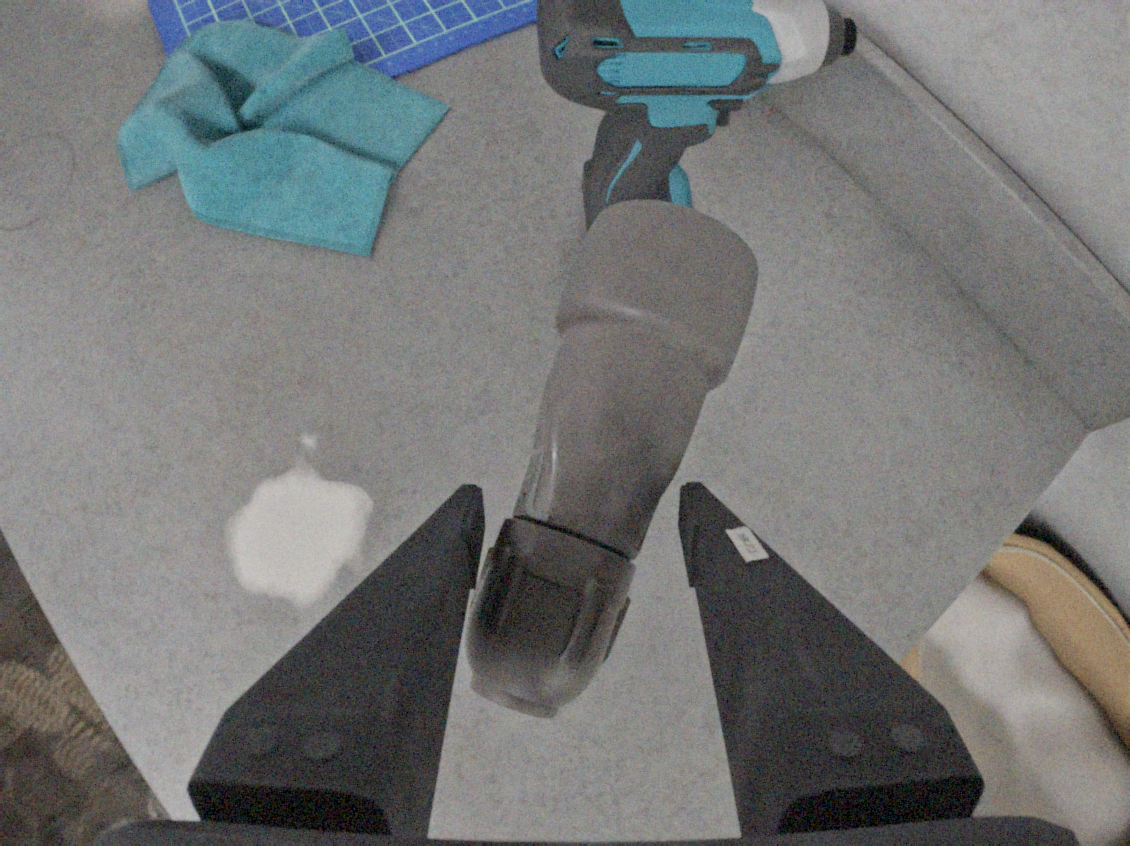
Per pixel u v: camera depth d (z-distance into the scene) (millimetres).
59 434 399
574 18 271
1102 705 601
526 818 351
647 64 286
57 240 436
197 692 362
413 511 395
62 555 379
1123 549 490
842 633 99
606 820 352
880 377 427
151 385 410
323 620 106
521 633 134
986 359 434
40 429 399
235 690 363
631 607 384
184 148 411
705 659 378
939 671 597
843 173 469
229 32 470
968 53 355
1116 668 544
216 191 428
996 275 414
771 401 420
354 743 81
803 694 87
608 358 147
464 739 362
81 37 489
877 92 399
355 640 100
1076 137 333
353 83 469
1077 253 357
